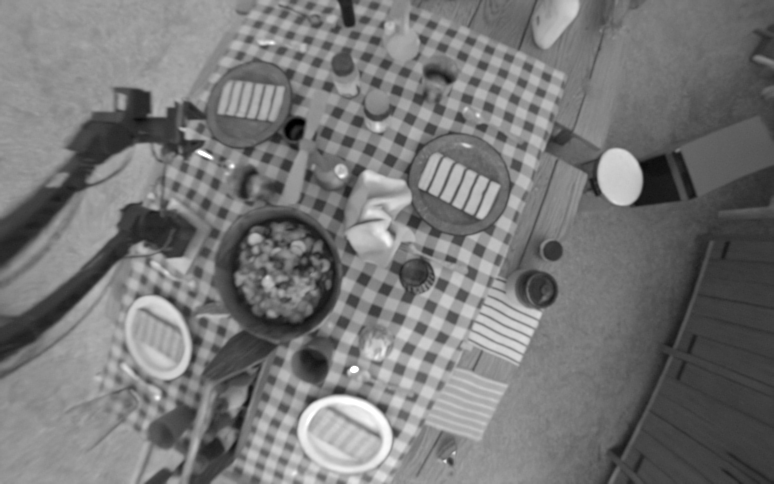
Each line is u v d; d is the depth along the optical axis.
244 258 0.678
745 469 0.978
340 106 0.774
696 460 1.083
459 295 0.756
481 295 0.753
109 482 1.464
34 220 0.352
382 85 0.776
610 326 1.491
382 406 0.747
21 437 1.477
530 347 1.490
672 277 1.498
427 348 0.752
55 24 1.573
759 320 1.080
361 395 0.748
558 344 1.490
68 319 1.502
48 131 1.547
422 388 0.746
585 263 1.504
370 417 0.742
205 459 0.564
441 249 0.761
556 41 0.781
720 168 1.108
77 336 1.498
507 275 1.053
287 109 0.754
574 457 1.463
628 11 1.091
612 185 1.136
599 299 1.497
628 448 1.353
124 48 1.564
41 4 1.578
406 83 0.776
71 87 1.557
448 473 1.025
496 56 0.778
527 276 0.942
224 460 0.646
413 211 0.764
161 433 0.663
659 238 1.507
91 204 1.527
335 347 0.753
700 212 1.511
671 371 1.329
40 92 1.557
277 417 0.746
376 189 0.738
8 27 1.572
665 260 1.502
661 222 1.510
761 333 1.061
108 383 0.745
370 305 0.756
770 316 1.059
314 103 0.518
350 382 0.749
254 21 0.783
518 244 1.056
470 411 1.034
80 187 0.406
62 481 1.466
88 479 1.465
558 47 0.781
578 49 1.083
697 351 1.246
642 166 1.316
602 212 1.514
